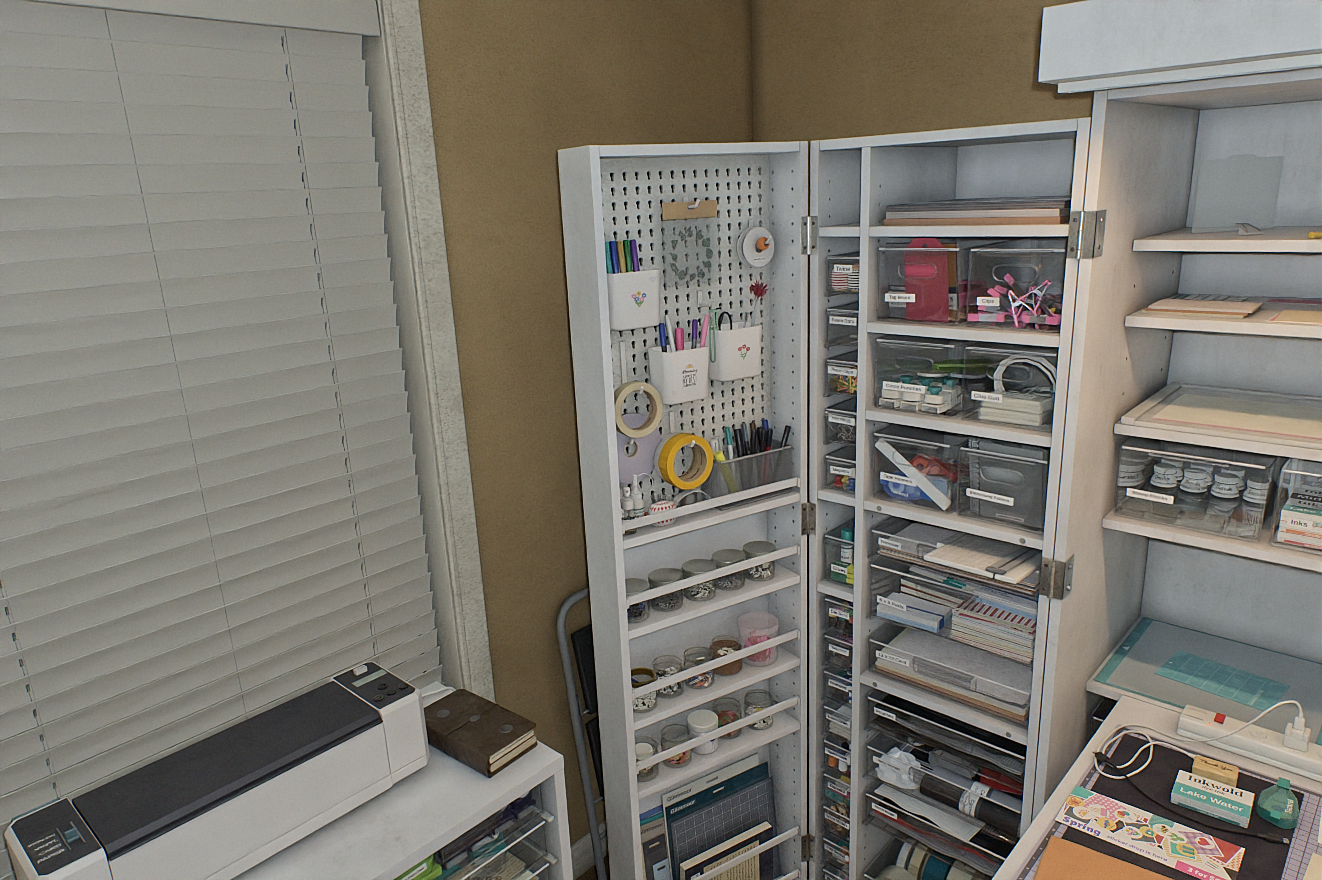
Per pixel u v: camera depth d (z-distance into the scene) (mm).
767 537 1937
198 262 1445
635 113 2047
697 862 1951
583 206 1460
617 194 1553
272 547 1609
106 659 1437
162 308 1409
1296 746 1429
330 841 1395
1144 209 1509
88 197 1313
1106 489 1606
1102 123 1298
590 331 1521
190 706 1551
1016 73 1893
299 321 1579
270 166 1500
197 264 1445
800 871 2068
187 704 1545
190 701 1547
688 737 1875
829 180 1667
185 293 1439
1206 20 1032
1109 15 1097
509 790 1494
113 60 1317
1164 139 1531
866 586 1803
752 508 1751
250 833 1324
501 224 1818
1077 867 1248
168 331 1431
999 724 1656
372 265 1668
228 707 1598
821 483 1814
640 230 1595
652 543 1781
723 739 1910
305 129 1542
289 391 1595
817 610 1884
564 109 1893
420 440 1804
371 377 1697
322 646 1718
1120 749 1501
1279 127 1592
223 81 1426
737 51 2277
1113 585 1749
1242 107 1622
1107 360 1489
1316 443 1381
